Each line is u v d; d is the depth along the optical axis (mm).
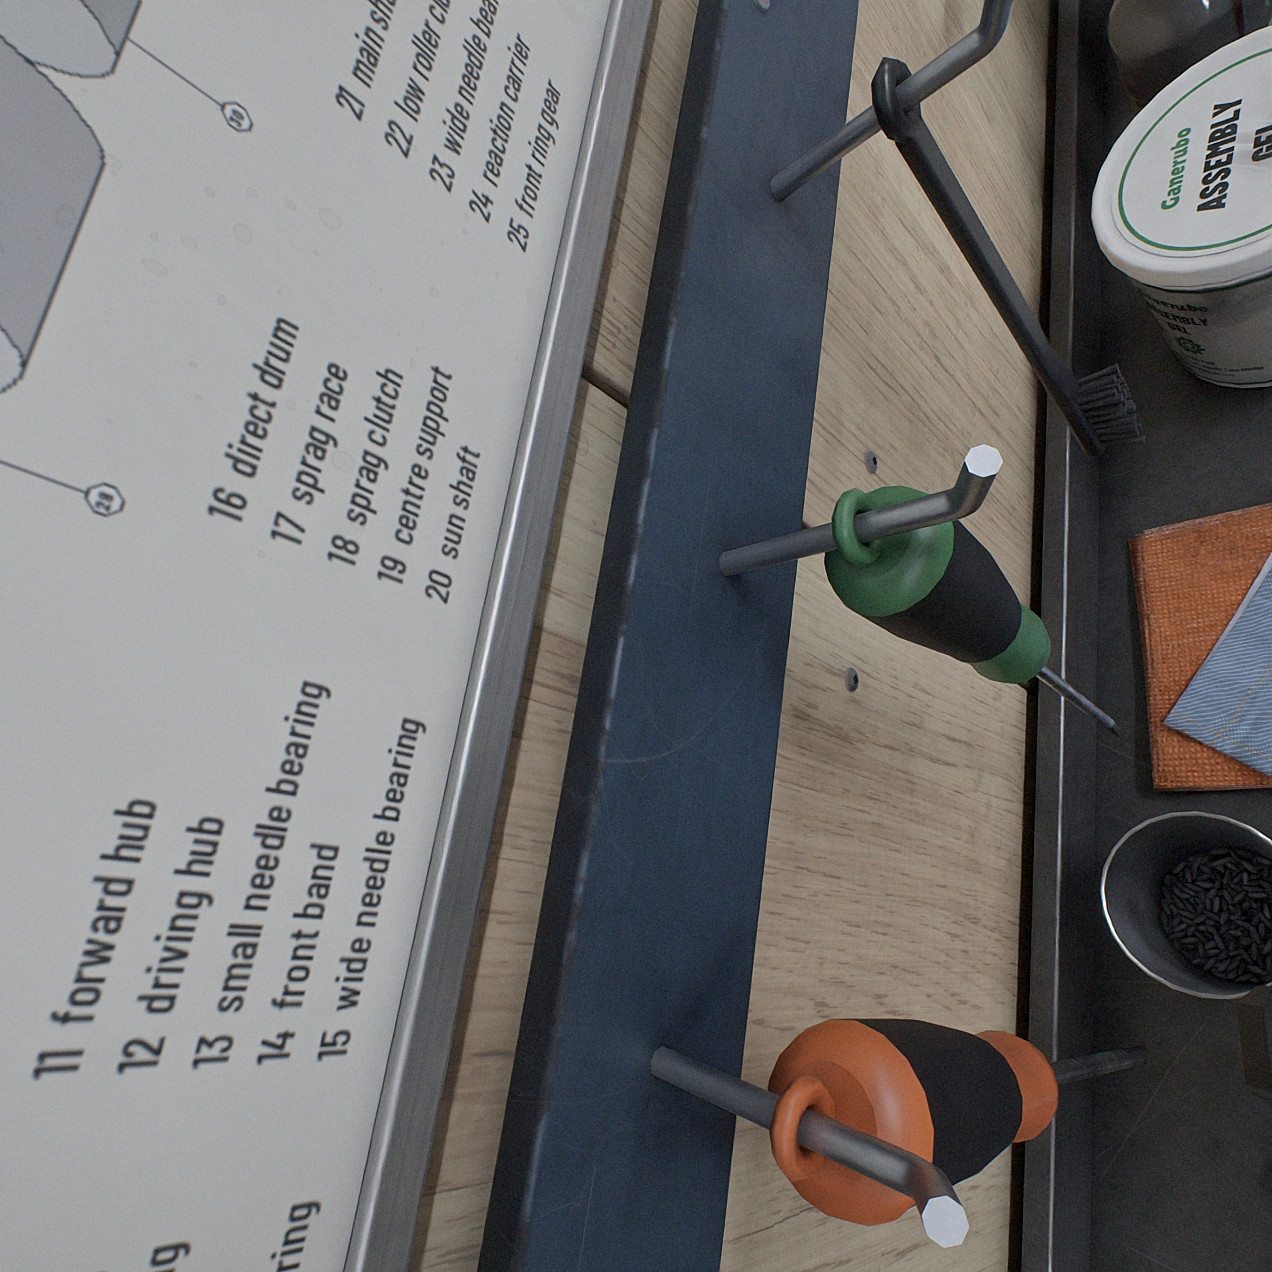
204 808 111
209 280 116
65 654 101
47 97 103
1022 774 368
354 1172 123
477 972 155
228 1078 111
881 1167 120
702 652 182
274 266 123
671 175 200
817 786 244
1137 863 323
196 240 115
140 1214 103
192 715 111
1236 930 325
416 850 134
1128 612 395
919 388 316
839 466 267
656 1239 160
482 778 140
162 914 107
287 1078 117
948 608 169
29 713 98
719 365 193
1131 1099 341
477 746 139
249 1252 111
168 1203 105
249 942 114
